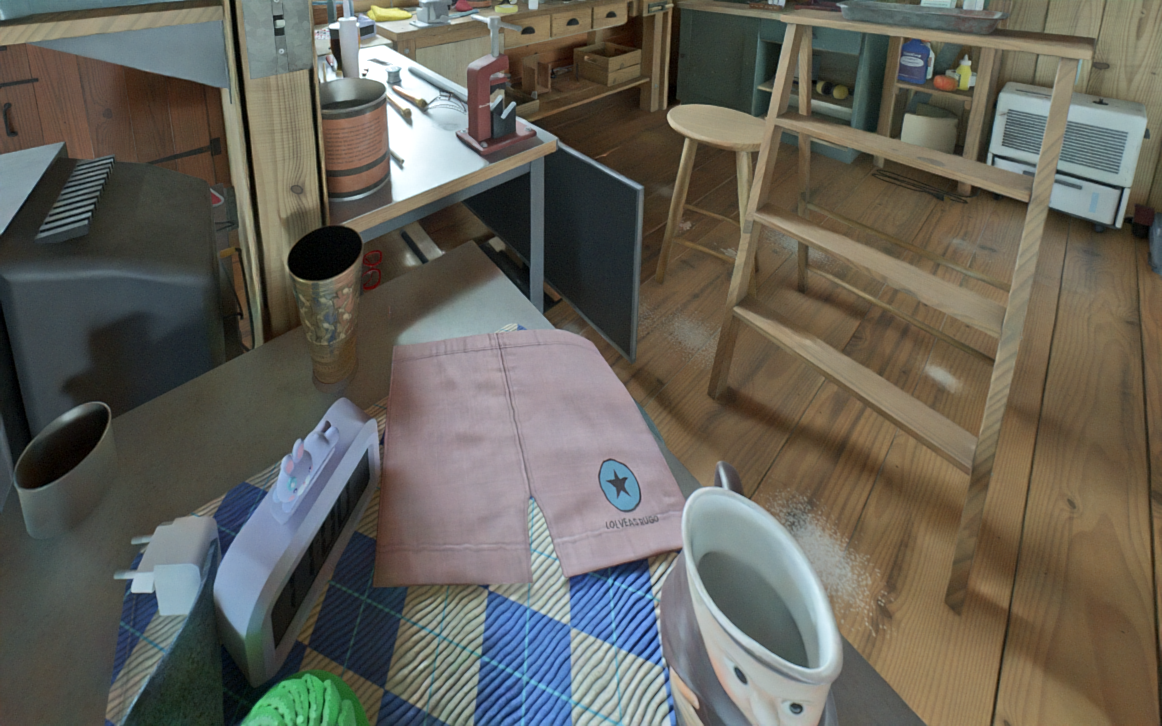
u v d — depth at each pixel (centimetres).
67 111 166.2
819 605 22.6
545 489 36.7
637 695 26.7
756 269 150.8
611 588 31.2
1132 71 170.4
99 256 51.6
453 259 64.3
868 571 80.5
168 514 36.4
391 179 72.9
